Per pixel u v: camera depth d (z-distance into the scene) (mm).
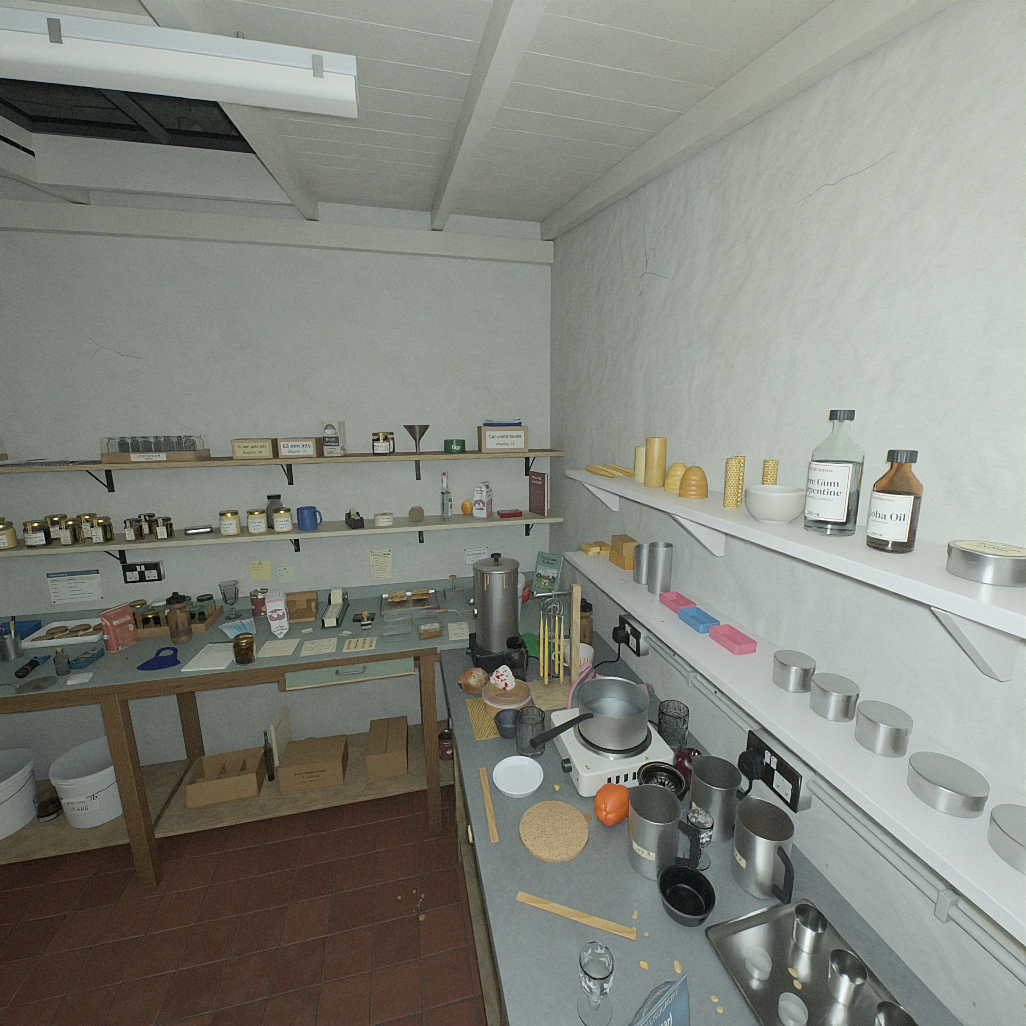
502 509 2453
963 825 551
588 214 1757
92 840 1756
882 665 776
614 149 1355
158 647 1832
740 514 893
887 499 627
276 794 1991
